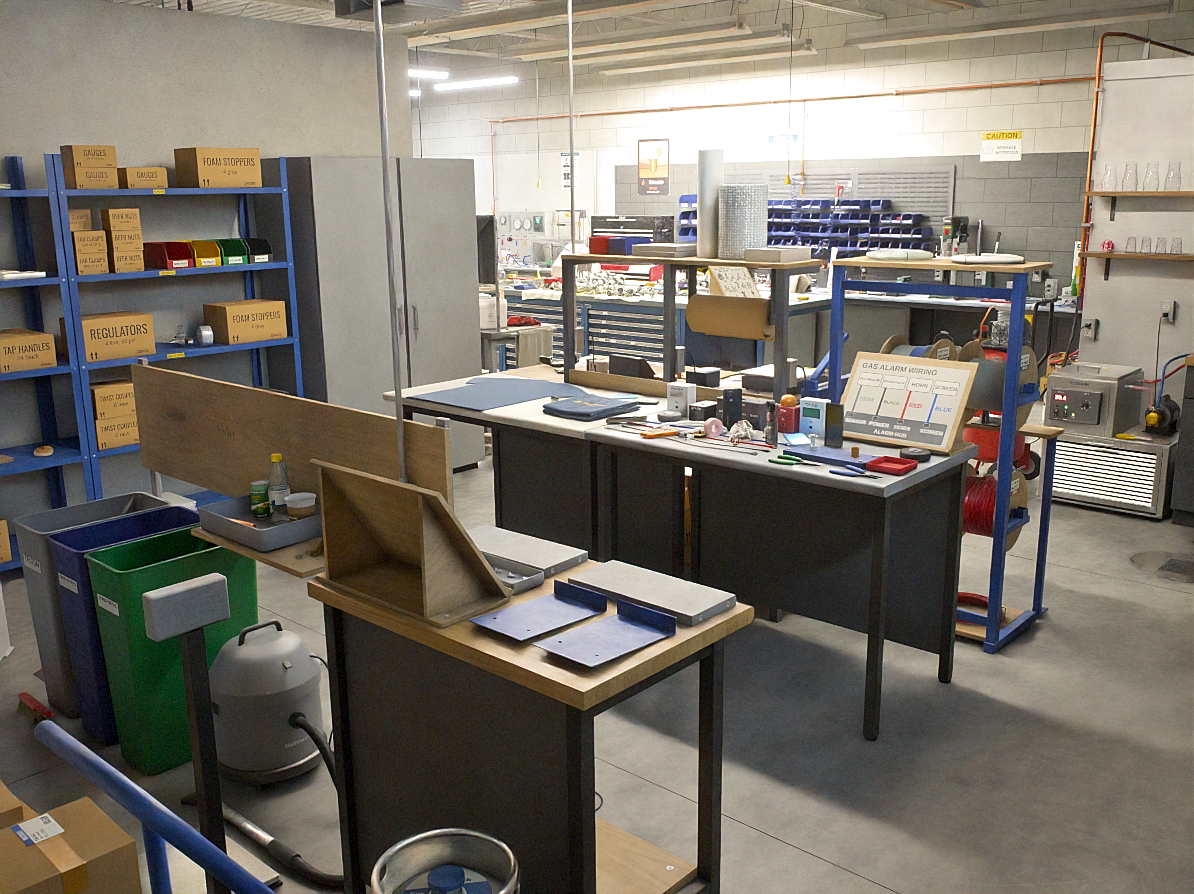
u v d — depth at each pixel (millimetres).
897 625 4114
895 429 3811
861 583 4187
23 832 2294
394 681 2483
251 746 3280
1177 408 6031
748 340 9196
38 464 5149
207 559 3443
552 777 2167
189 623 2535
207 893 2718
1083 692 3929
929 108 9722
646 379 4800
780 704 3867
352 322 6204
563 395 4806
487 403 4650
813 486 3577
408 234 6407
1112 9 7644
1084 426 6010
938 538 3936
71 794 3347
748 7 10759
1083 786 3320
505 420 4421
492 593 2451
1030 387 4163
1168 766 3426
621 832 2640
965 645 4340
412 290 6490
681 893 2448
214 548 3447
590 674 2065
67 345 5387
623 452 4117
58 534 3624
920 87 9742
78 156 5115
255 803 3285
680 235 11483
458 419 4735
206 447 3782
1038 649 4294
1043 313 8813
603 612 2365
